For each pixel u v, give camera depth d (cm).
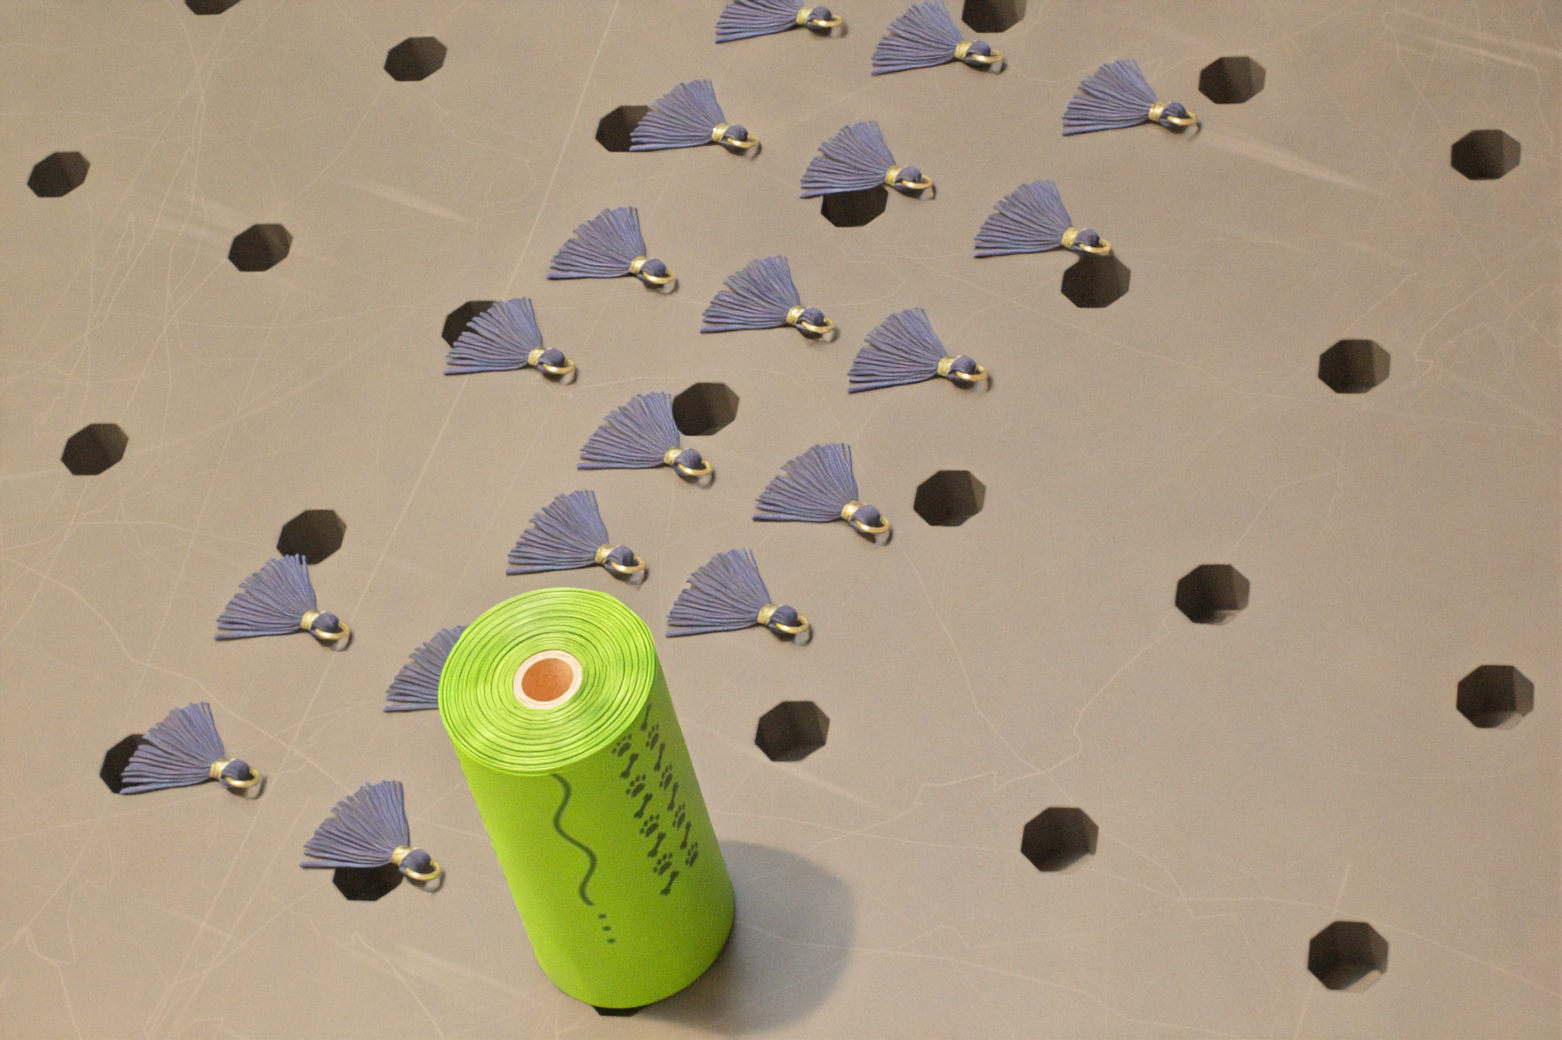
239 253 74.0
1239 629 63.6
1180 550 64.8
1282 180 69.6
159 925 64.0
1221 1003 59.3
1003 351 68.3
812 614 65.4
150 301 73.0
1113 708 63.1
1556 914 59.1
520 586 67.0
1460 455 65.0
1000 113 71.9
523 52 75.4
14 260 74.4
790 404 68.5
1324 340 67.1
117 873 64.8
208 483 69.9
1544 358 65.9
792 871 62.3
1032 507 66.0
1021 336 68.4
